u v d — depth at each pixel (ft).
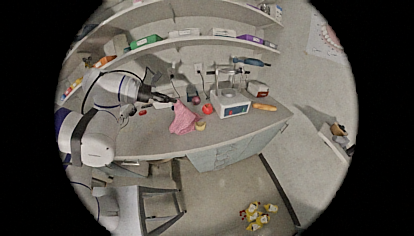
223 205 1.883
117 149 0.984
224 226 1.249
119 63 1.086
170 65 1.882
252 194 2.025
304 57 0.866
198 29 1.040
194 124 1.449
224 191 2.309
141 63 1.581
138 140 1.199
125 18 0.494
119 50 0.893
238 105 1.414
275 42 1.421
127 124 1.553
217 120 1.555
